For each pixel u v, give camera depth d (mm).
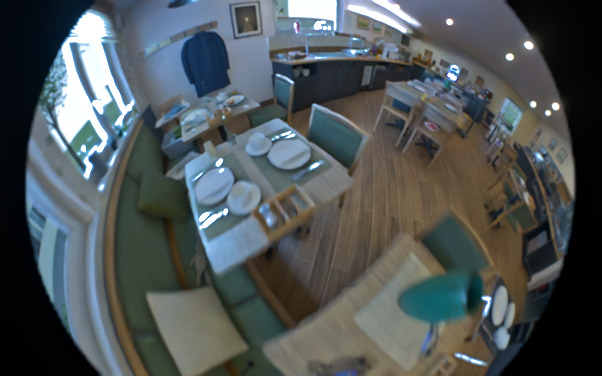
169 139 1294
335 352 295
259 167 746
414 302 265
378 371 216
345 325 353
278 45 1929
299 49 2159
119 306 162
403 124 2352
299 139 863
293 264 1150
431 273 409
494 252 832
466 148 2074
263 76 2240
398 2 1272
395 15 2182
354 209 1422
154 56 939
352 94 2965
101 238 267
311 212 597
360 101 2818
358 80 2677
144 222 601
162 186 786
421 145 1956
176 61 1219
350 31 2273
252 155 799
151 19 505
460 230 447
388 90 1579
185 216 869
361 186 1574
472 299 143
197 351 266
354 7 1768
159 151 1186
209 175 708
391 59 2938
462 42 1473
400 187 1549
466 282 151
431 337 243
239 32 1439
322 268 1123
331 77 2296
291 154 753
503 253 749
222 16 1109
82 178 216
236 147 852
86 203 224
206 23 1061
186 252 755
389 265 460
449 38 1896
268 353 297
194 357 235
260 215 595
